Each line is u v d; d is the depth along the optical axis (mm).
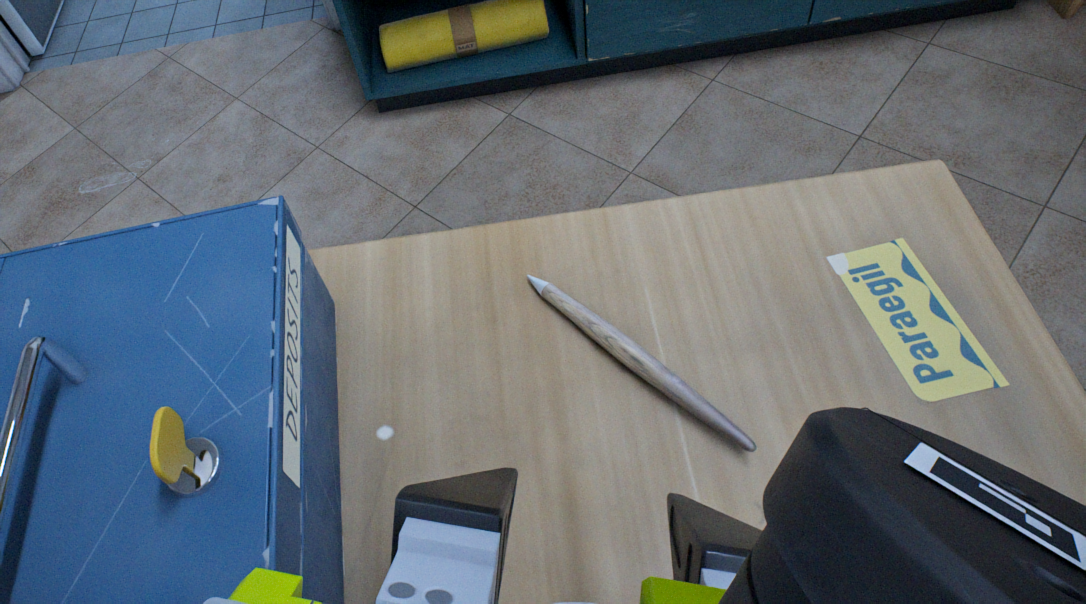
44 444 312
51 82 2254
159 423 270
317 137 1885
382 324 426
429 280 437
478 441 374
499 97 1846
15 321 355
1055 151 1460
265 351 318
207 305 339
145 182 1908
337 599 328
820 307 381
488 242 445
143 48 2267
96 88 2191
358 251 460
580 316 393
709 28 1637
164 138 1997
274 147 1893
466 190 1688
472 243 447
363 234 1669
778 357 370
